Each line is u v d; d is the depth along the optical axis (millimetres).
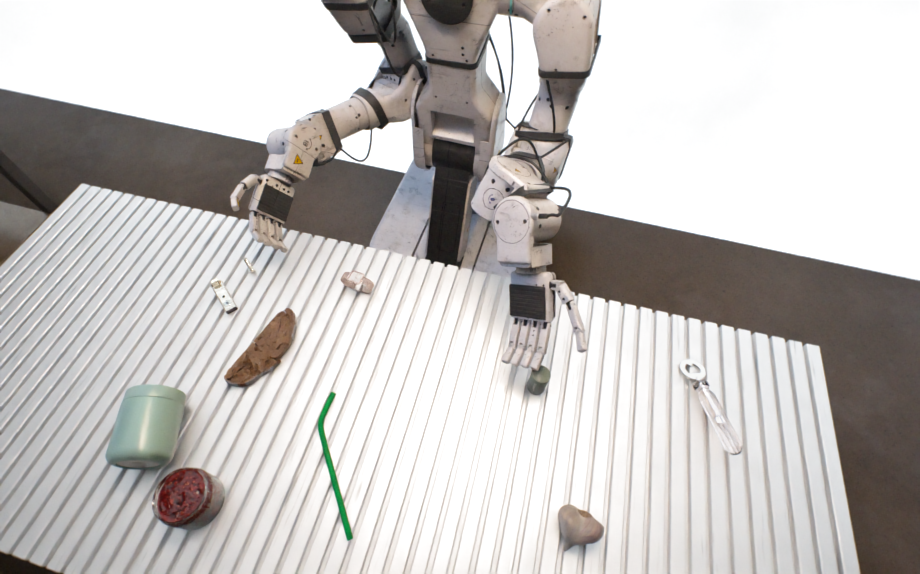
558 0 787
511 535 731
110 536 733
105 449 807
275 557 716
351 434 831
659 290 1840
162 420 758
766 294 1827
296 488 771
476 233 1520
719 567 706
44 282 1007
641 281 1864
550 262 784
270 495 776
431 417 847
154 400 763
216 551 721
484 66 1047
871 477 1456
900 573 1316
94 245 1054
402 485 772
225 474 783
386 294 978
